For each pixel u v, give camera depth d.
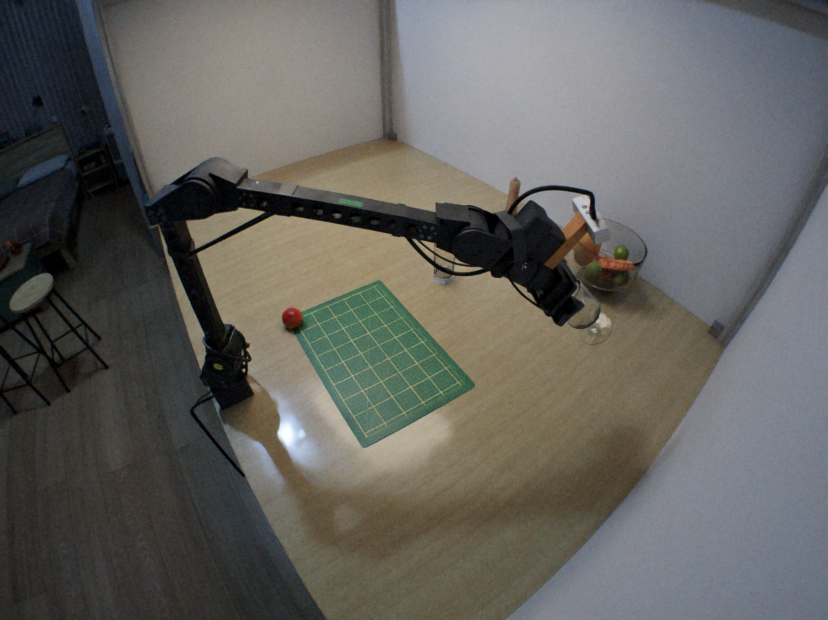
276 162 1.796
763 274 0.775
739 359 0.570
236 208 0.528
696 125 0.813
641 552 0.283
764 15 0.522
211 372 0.769
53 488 1.388
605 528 0.569
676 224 0.997
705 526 0.200
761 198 0.736
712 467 0.291
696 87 0.761
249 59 1.413
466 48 1.361
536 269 0.576
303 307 1.100
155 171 1.447
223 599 1.160
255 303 1.115
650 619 0.155
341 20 1.528
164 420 1.755
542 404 0.856
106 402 1.805
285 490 0.715
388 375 0.926
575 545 0.613
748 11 0.548
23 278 2.106
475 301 1.109
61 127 3.232
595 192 1.209
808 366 0.208
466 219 0.535
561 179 1.307
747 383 0.388
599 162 1.142
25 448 1.519
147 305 2.390
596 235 0.503
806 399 0.178
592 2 0.870
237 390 0.843
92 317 2.304
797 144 0.599
